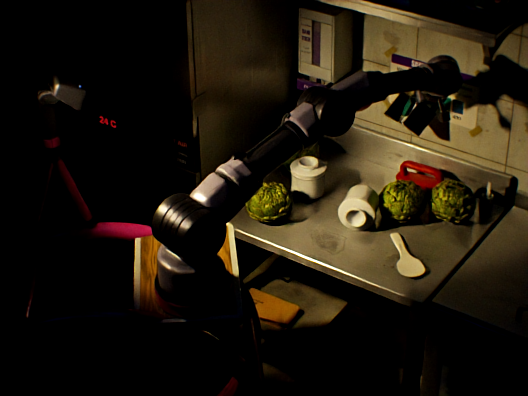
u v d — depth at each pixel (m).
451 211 2.788
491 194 2.860
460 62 2.792
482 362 2.534
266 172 2.356
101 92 2.966
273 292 3.182
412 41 2.853
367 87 2.453
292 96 3.195
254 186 2.328
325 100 2.383
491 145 2.861
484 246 2.723
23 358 3.712
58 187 3.317
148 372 3.643
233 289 2.430
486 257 2.682
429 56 2.844
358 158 3.137
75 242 2.609
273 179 3.050
